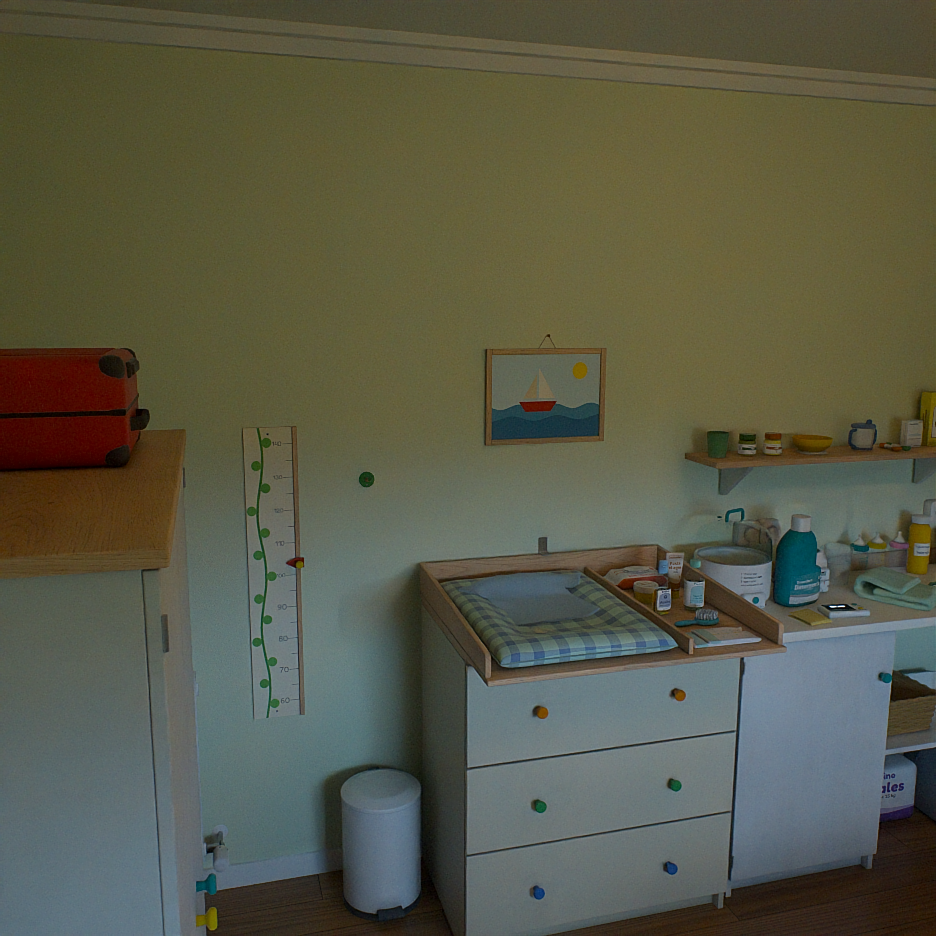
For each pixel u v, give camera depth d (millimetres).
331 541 2753
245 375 2601
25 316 2418
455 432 2804
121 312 2482
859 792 2856
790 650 2691
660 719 2554
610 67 2726
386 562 2812
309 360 2644
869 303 3143
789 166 2970
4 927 929
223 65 2450
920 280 3185
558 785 2497
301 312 2615
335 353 2662
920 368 3247
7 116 2329
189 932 1185
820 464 3197
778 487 3165
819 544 3253
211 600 2681
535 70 2665
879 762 2858
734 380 3046
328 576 2768
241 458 2637
